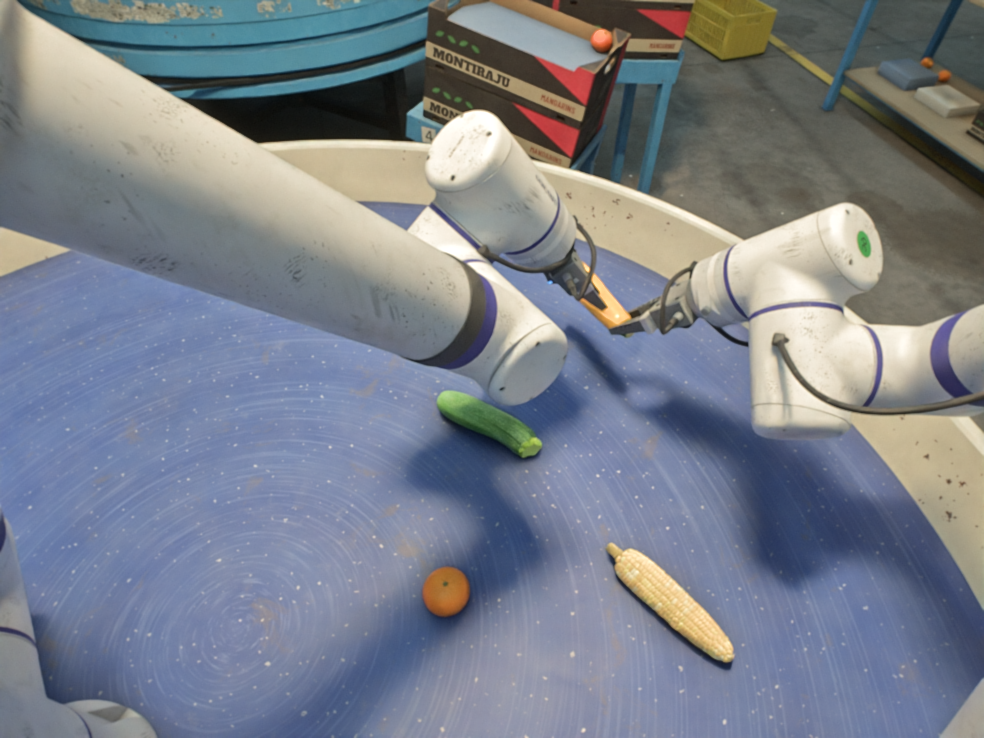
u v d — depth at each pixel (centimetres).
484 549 84.7
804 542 85.7
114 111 27.6
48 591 80.5
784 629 77.8
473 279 51.4
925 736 70.0
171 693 72.5
